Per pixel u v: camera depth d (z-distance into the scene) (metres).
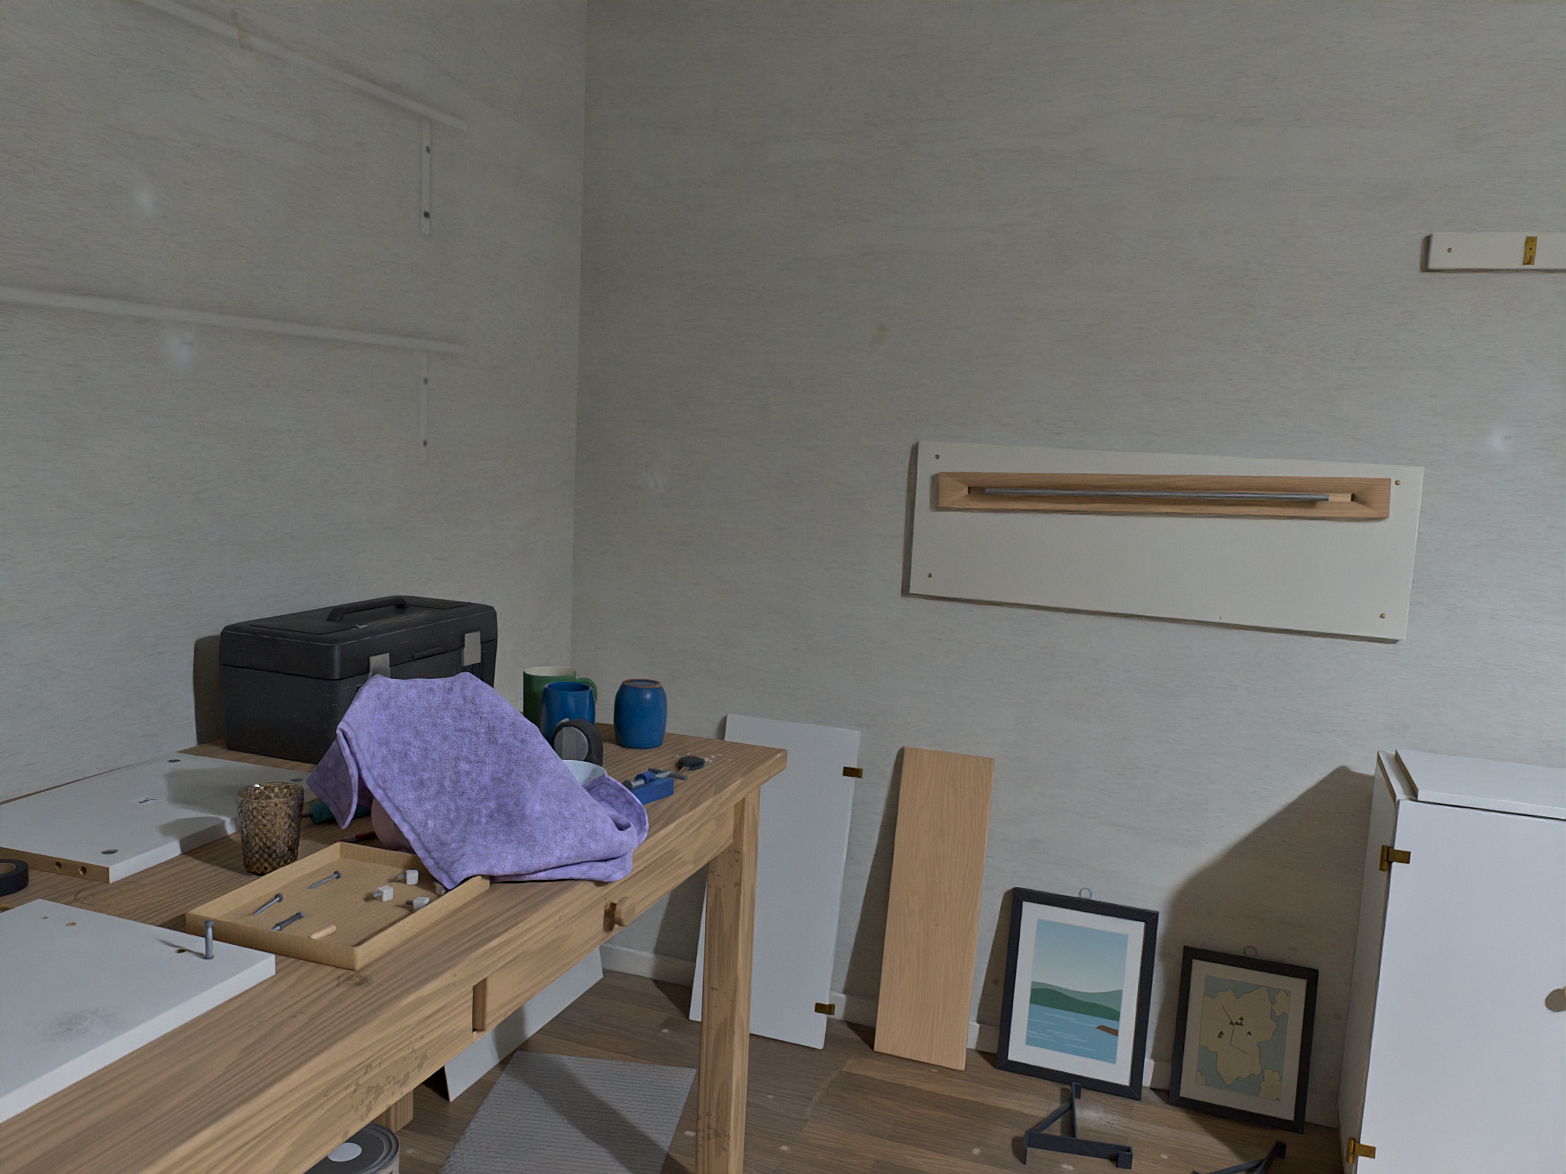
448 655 1.913
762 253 2.550
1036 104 2.332
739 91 2.531
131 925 1.127
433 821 1.342
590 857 1.331
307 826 1.463
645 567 2.719
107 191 1.587
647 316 2.654
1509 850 1.838
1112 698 2.399
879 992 2.632
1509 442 2.122
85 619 1.613
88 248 1.569
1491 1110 1.883
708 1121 1.931
